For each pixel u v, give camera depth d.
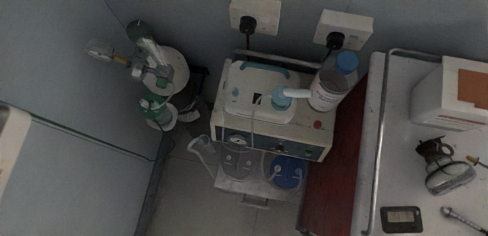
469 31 0.651
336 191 0.902
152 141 1.403
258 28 0.740
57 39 0.688
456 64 0.577
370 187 0.659
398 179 0.663
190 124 1.306
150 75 0.862
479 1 0.566
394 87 0.718
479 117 0.568
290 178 1.023
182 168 1.623
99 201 1.023
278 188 1.134
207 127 1.472
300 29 0.773
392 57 0.738
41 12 0.629
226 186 1.206
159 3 0.791
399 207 0.634
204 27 0.860
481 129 0.691
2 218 0.632
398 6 0.622
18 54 0.593
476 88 0.561
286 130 0.855
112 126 1.011
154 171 1.485
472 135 0.687
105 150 0.997
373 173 0.630
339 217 0.822
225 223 1.549
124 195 1.213
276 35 0.823
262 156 1.236
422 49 0.747
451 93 0.562
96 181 0.978
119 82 1.000
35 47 0.631
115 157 1.075
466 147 0.680
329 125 0.858
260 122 0.861
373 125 0.695
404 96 0.712
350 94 0.961
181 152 1.645
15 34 0.578
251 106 0.785
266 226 1.544
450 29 0.657
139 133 1.240
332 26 0.670
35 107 0.663
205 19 0.819
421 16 0.637
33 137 0.674
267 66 0.771
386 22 0.678
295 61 0.825
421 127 0.693
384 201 0.652
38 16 0.623
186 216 1.559
